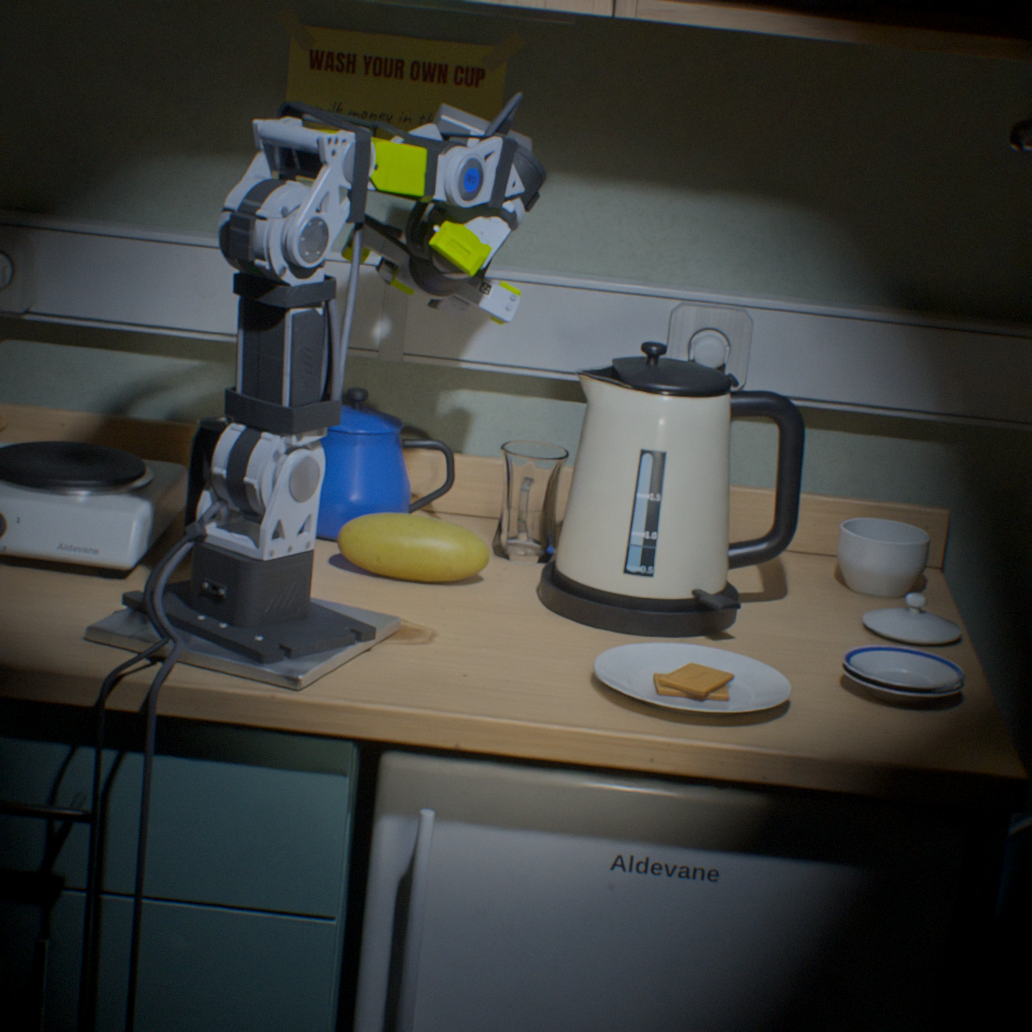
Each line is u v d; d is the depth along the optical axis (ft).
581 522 7.544
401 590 7.656
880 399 8.340
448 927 6.964
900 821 6.840
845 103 8.237
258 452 6.876
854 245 8.350
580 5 7.220
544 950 6.970
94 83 8.316
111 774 6.828
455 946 6.977
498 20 8.215
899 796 6.680
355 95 8.284
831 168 8.291
